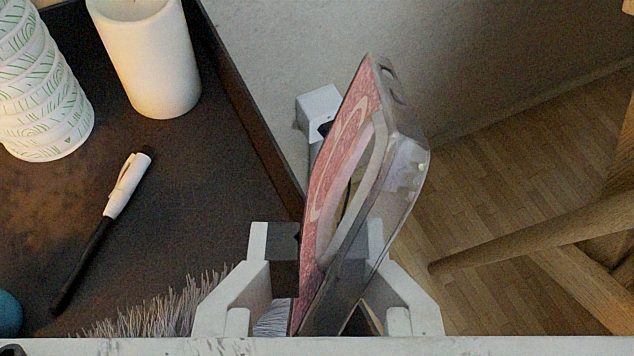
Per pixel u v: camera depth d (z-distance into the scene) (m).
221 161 0.474
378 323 0.939
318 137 0.788
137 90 0.459
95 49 0.517
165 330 0.321
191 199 0.455
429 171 1.090
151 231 0.440
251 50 0.644
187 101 0.487
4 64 0.370
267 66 0.680
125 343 0.122
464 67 0.915
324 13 0.649
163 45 0.419
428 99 0.949
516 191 1.073
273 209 0.453
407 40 0.774
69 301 0.411
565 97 1.191
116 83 0.513
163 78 0.447
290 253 0.154
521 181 1.085
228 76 0.467
